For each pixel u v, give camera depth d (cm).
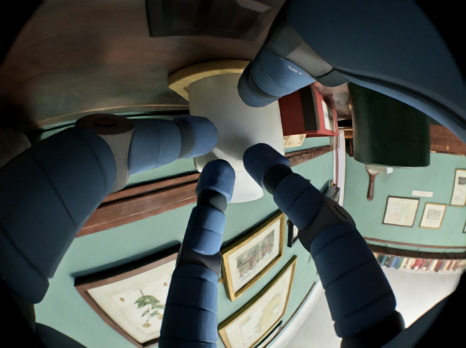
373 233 158.0
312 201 5.7
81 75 5.4
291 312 91.4
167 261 21.1
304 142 59.7
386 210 139.5
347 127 35.4
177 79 9.8
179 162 24.4
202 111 11.0
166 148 5.3
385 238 139.1
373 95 5.5
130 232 19.0
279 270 53.8
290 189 6.5
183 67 9.4
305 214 5.7
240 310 37.7
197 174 25.8
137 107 15.4
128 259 18.4
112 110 13.6
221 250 30.7
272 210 44.4
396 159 5.0
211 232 7.0
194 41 6.6
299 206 6.0
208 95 10.6
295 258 60.0
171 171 23.5
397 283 82.3
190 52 7.6
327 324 92.2
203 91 10.6
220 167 9.3
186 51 7.4
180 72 9.6
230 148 11.0
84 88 6.9
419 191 92.0
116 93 10.2
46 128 9.3
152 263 19.3
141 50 6.0
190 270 5.4
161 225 22.5
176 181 23.3
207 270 5.7
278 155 8.1
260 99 6.7
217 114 10.7
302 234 5.8
